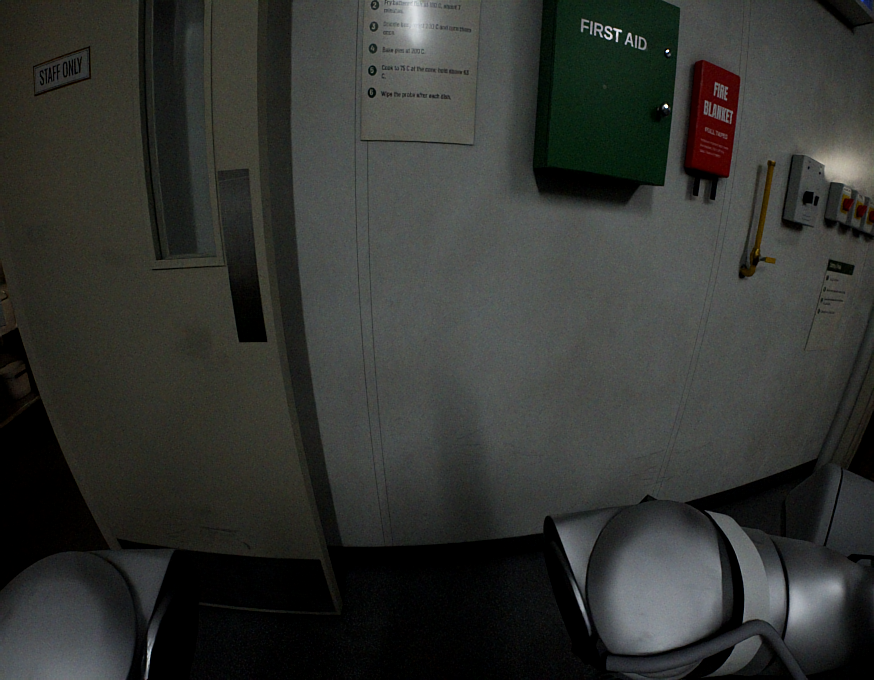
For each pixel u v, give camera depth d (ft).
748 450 4.829
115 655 0.232
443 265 3.045
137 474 2.379
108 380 2.068
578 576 0.456
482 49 2.512
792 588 0.377
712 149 2.961
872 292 4.415
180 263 1.964
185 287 2.033
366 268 2.929
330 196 2.678
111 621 0.249
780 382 4.476
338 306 2.987
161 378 2.183
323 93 2.403
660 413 4.102
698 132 2.883
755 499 5.231
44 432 4.416
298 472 2.692
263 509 2.751
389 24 2.316
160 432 2.314
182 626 0.371
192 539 2.719
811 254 3.813
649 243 3.323
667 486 4.628
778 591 0.379
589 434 3.977
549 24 2.318
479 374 3.456
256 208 1.999
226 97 1.731
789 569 0.395
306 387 3.174
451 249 3.012
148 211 1.798
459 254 3.039
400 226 2.869
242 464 2.565
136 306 1.972
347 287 2.949
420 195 2.817
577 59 2.297
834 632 0.331
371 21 2.282
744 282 3.716
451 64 2.505
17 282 1.595
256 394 2.401
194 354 2.194
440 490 3.859
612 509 0.509
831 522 1.741
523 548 4.435
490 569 4.230
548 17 2.330
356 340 3.119
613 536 0.462
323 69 2.342
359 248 2.862
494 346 3.386
